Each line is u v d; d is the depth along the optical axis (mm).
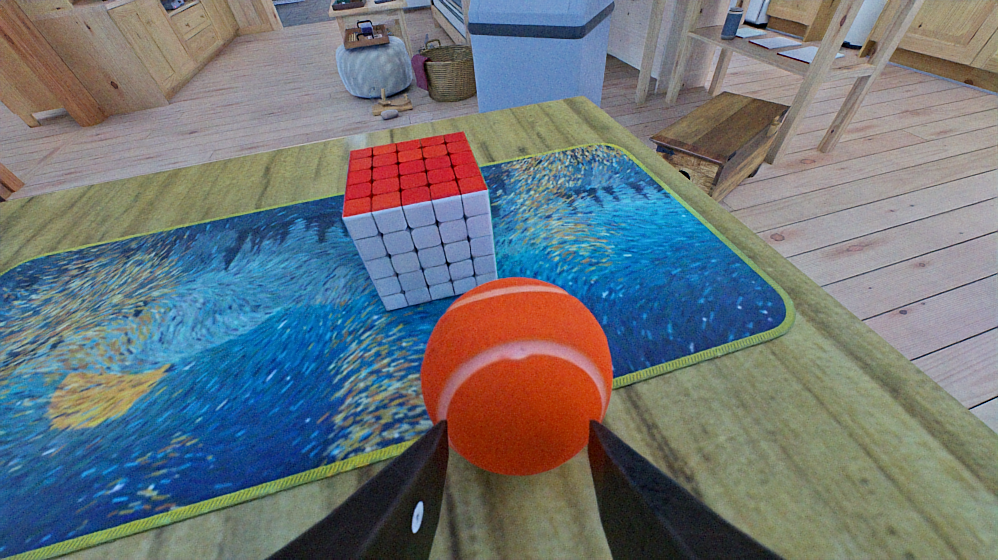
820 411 141
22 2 2078
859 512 117
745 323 170
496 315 102
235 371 169
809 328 168
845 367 153
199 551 121
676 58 1934
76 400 163
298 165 313
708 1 1895
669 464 131
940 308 994
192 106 2575
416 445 78
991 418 783
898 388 145
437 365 104
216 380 166
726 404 145
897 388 145
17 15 2046
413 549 66
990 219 1236
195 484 135
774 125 1256
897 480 123
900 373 150
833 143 1576
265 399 158
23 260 243
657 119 1940
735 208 1363
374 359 169
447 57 2409
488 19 1012
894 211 1296
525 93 1114
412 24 4029
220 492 132
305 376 165
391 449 140
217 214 267
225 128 2236
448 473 134
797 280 188
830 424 137
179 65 2851
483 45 1068
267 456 141
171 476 137
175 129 2284
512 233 227
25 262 239
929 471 124
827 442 133
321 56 3306
